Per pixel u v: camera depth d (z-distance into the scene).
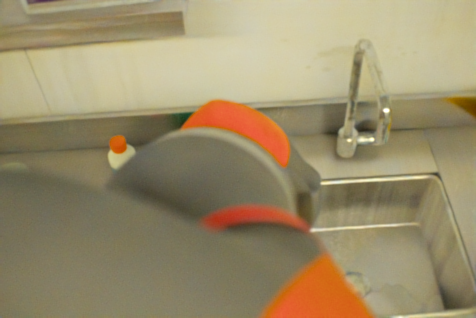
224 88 1.197
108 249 0.152
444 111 1.239
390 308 1.172
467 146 1.235
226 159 0.321
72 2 0.828
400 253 1.263
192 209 0.280
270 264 0.184
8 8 0.859
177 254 0.159
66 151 1.294
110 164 1.157
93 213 0.164
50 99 1.203
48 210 0.160
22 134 1.253
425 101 1.214
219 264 0.164
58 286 0.139
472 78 1.194
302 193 0.441
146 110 1.227
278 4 1.039
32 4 0.825
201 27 1.074
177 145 0.338
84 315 0.135
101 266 0.146
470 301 1.012
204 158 0.319
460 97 1.207
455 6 1.050
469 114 1.249
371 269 1.240
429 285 1.203
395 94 1.225
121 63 1.135
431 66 1.165
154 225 0.170
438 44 1.120
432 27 1.087
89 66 1.137
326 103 1.211
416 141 1.254
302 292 0.177
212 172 0.305
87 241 0.152
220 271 0.161
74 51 1.106
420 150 1.235
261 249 0.198
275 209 0.273
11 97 1.194
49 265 0.143
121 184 0.323
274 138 0.525
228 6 1.039
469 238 1.071
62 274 0.142
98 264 0.147
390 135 1.271
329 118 1.246
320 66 1.158
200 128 0.389
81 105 1.220
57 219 0.157
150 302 0.142
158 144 0.347
